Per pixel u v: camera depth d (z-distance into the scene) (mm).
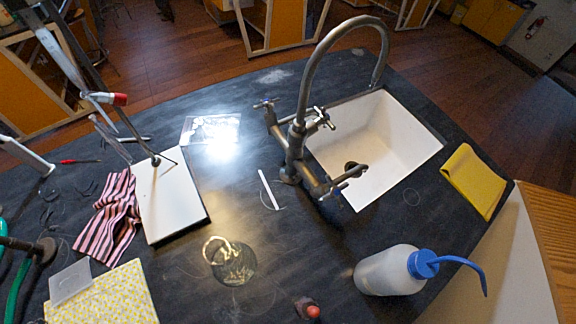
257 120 573
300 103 308
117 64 1986
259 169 493
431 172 532
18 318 260
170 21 2605
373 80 367
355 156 801
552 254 442
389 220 450
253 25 2142
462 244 426
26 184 401
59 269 319
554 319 371
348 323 334
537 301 427
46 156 450
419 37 3016
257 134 547
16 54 956
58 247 340
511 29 3010
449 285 788
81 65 1869
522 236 533
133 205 382
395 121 756
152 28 2476
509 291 519
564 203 546
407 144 748
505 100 2338
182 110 574
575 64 3725
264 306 342
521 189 577
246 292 352
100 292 310
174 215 391
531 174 1646
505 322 494
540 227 489
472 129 1889
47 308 277
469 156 566
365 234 429
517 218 568
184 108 578
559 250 450
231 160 499
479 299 617
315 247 408
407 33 3029
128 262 347
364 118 843
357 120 821
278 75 690
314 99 638
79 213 385
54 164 440
